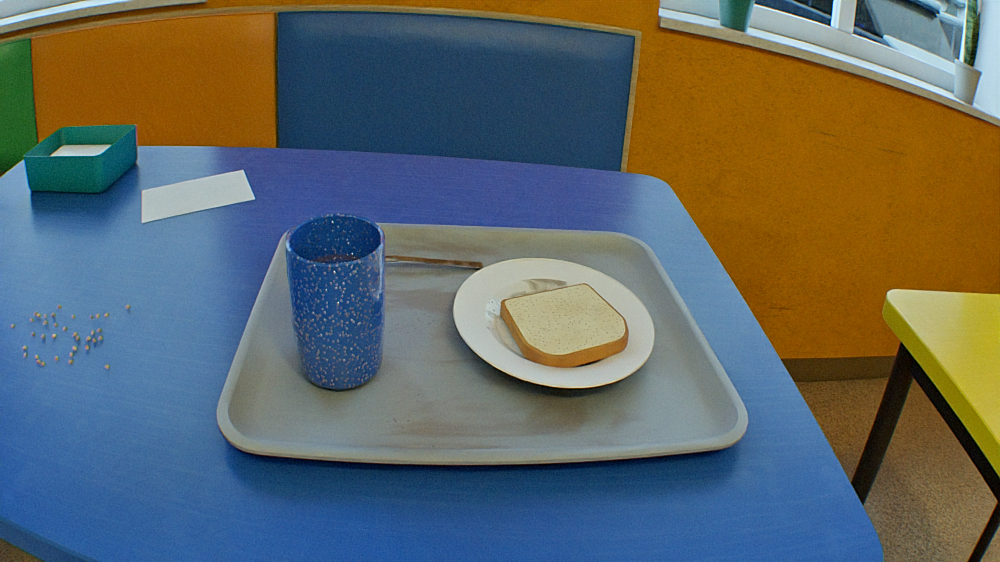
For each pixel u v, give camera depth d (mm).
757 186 1633
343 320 437
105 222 652
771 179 1628
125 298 526
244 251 634
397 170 870
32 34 1280
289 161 867
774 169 1617
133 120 1377
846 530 375
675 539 376
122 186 746
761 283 1744
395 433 434
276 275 571
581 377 487
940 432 1653
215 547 324
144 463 364
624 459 439
